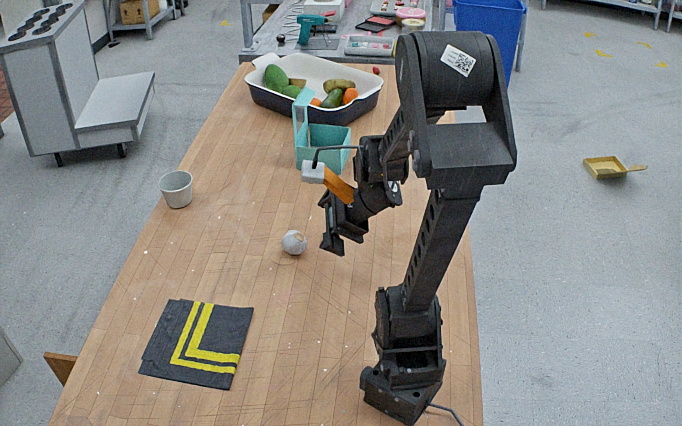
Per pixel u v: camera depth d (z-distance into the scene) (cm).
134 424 76.7
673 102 361.1
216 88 372.7
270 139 140.6
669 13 484.5
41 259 238.5
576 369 186.5
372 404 79.4
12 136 337.0
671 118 340.2
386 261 105.0
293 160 132.7
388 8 230.5
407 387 74.5
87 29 302.2
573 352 192.8
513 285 222.3
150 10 461.6
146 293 98.9
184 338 90.1
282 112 148.8
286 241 104.2
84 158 308.1
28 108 266.1
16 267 233.9
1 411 170.7
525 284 222.4
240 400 81.1
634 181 279.3
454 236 52.2
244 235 111.6
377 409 79.6
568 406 174.2
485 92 44.5
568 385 181.2
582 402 174.8
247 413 79.2
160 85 382.3
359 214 93.8
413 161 43.7
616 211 258.8
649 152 303.5
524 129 322.3
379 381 76.2
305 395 81.9
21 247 245.3
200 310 95.2
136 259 106.3
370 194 91.2
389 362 74.5
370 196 91.3
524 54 418.0
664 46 460.9
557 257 234.3
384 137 74.6
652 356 187.0
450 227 50.5
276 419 78.5
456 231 51.3
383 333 71.7
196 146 139.2
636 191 272.0
